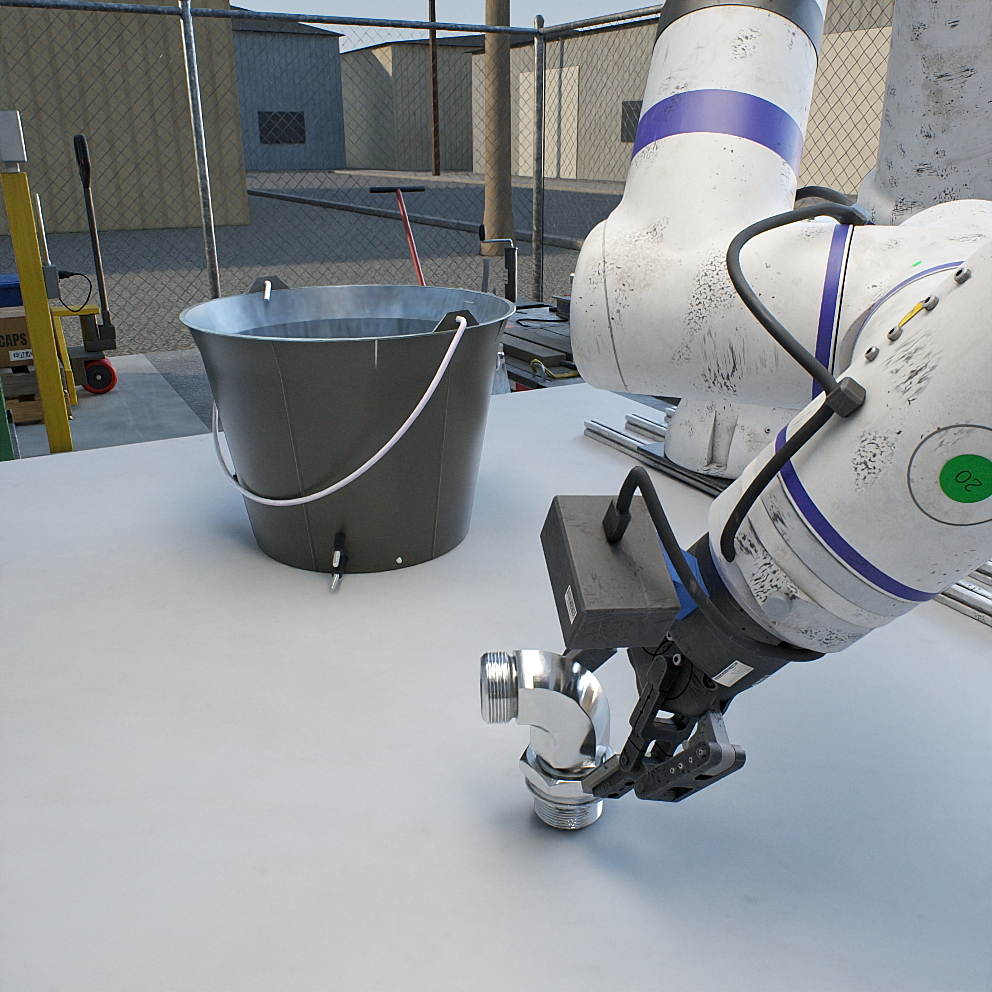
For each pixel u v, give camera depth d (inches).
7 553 37.42
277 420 32.70
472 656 29.83
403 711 26.95
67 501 42.86
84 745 25.45
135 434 158.92
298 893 20.41
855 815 22.73
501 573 35.58
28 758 24.91
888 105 34.17
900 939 19.18
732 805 23.09
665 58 21.32
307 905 20.09
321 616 32.38
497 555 37.14
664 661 19.12
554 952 18.90
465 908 20.00
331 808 23.02
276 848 21.72
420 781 23.99
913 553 14.81
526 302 176.19
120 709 27.07
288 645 30.51
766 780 23.99
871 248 18.31
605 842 21.88
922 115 32.85
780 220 18.17
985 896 20.27
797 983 18.18
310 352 30.88
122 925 19.57
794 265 18.57
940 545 14.63
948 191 34.15
